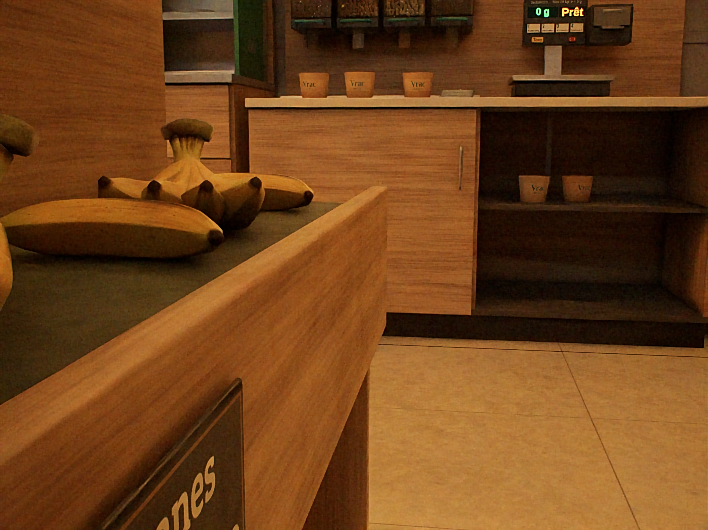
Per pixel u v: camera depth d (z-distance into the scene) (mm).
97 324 339
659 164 2989
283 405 408
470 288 2592
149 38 899
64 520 183
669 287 2934
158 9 923
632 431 1852
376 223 822
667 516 1443
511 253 3121
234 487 299
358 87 2590
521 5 2967
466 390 2142
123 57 832
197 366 273
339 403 599
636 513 1454
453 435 1825
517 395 2102
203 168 679
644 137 2981
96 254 514
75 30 729
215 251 545
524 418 1934
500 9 2979
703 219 2540
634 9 2914
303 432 462
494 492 1537
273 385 385
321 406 521
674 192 2898
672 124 2951
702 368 2347
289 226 688
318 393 508
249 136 2613
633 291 2926
